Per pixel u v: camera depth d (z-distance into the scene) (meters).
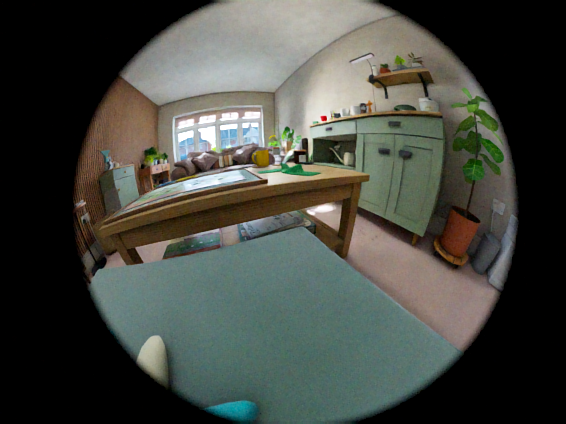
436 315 0.215
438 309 0.233
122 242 0.158
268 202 0.370
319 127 1.196
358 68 0.841
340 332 0.065
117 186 0.557
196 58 0.724
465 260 0.307
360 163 0.910
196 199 0.249
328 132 1.111
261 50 1.026
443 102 0.344
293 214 0.750
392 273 0.518
